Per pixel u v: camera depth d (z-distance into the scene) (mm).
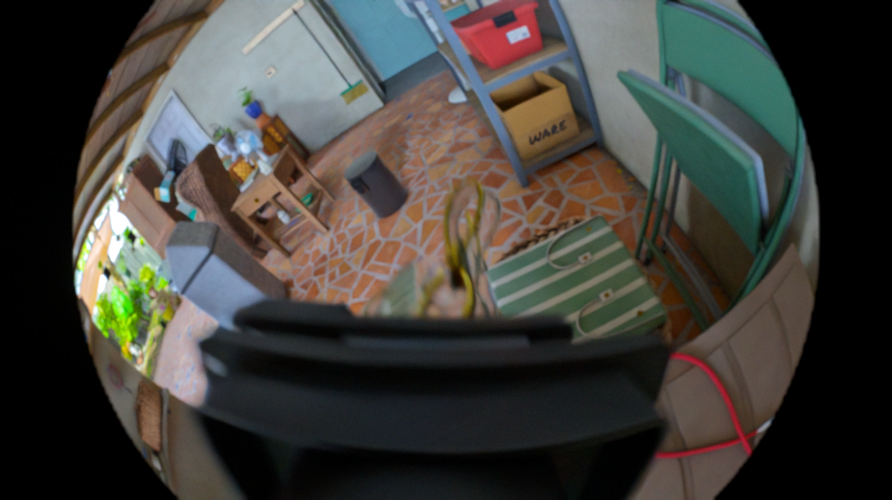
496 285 682
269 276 1806
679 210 878
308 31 2568
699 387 239
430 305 92
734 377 212
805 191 207
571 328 69
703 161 399
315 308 77
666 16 387
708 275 758
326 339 72
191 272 1280
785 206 250
